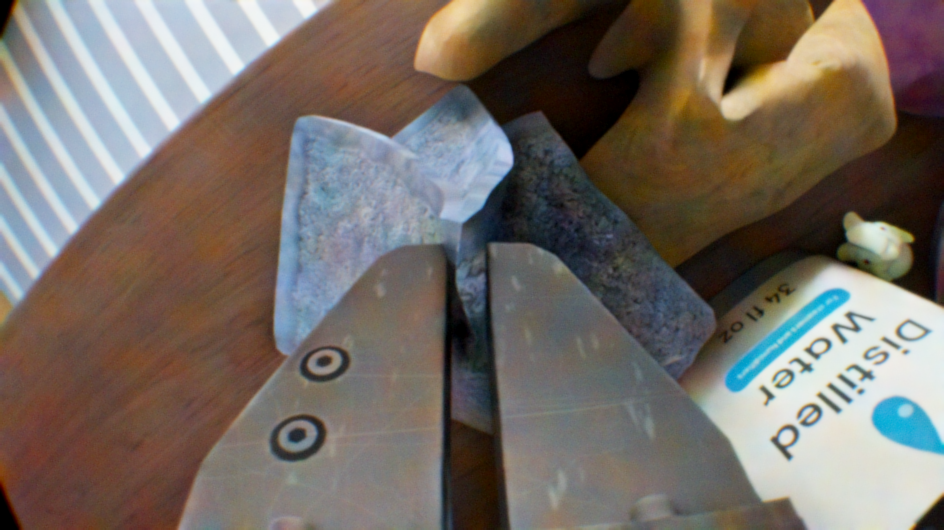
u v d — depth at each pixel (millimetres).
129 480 203
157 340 190
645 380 83
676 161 153
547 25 155
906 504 108
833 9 183
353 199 174
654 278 190
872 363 148
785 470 143
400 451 65
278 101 177
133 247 177
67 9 721
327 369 75
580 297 100
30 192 796
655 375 84
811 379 160
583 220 181
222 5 811
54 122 776
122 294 181
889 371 142
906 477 113
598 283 191
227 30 828
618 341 90
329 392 72
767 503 57
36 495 192
